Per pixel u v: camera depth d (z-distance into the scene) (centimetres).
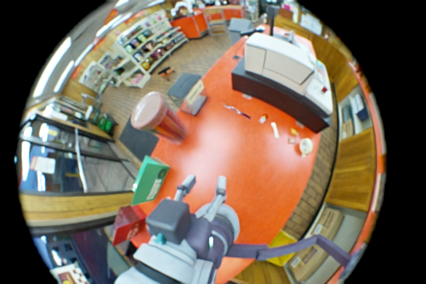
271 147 34.2
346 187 41.8
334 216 46.8
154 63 192.1
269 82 26.2
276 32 36.4
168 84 177.5
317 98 16.9
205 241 6.2
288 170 31.3
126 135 189.5
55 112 66.1
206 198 38.5
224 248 20.5
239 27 75.5
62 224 18.5
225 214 30.9
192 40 195.6
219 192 12.6
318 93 16.6
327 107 15.6
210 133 41.3
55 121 55.1
